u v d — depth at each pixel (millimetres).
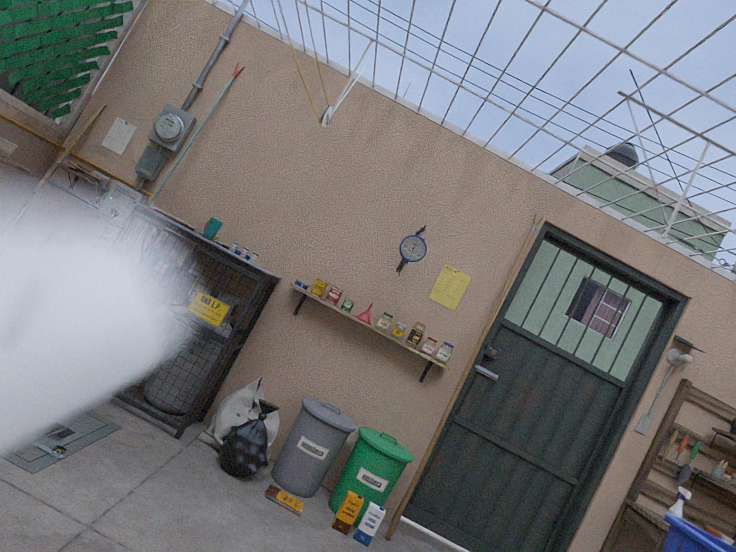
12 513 1563
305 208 3216
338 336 3173
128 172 3200
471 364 3025
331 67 3277
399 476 2862
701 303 3248
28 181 3076
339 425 2772
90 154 3200
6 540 1449
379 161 3247
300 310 3177
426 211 3236
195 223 3192
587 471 3272
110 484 1982
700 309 3246
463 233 3234
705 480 3157
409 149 3257
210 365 2882
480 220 3242
